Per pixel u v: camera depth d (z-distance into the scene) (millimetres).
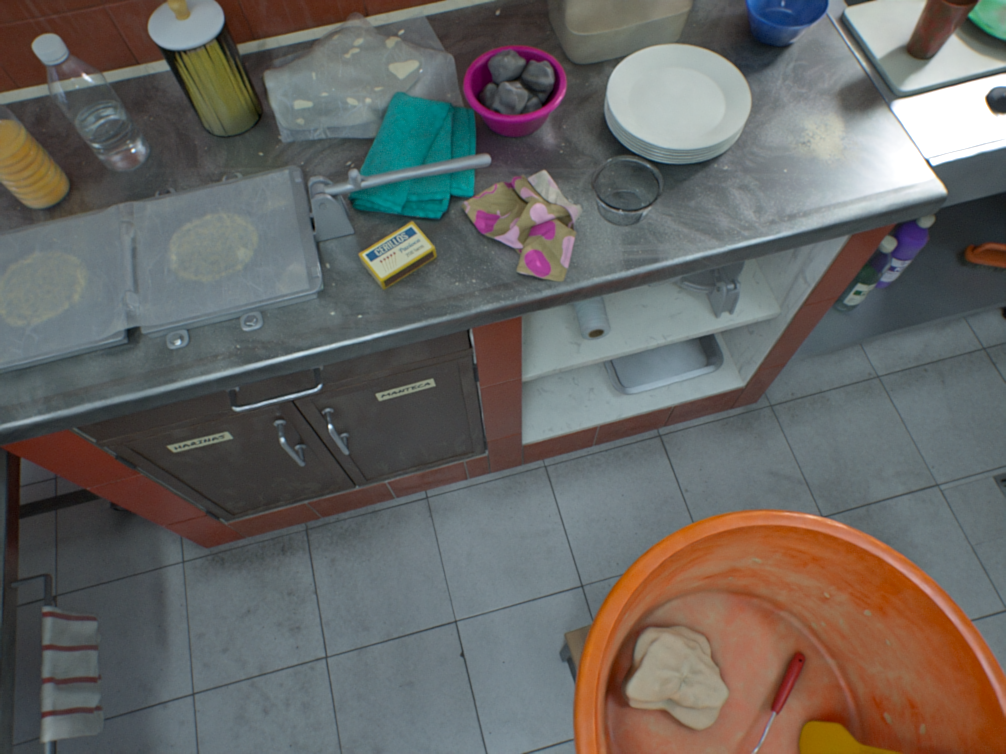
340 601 1735
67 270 1046
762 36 1192
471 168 1037
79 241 1067
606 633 971
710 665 1202
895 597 1033
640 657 1208
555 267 1037
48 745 1153
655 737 1206
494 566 1756
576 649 1274
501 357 1261
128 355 1007
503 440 1649
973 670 955
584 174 1112
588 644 968
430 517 1813
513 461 1810
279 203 1082
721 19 1245
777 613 1282
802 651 1254
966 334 1972
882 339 1975
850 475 1817
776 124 1140
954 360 1940
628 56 1215
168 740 1620
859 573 1057
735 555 1134
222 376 991
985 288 1835
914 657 1053
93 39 1174
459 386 1342
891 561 996
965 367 1930
